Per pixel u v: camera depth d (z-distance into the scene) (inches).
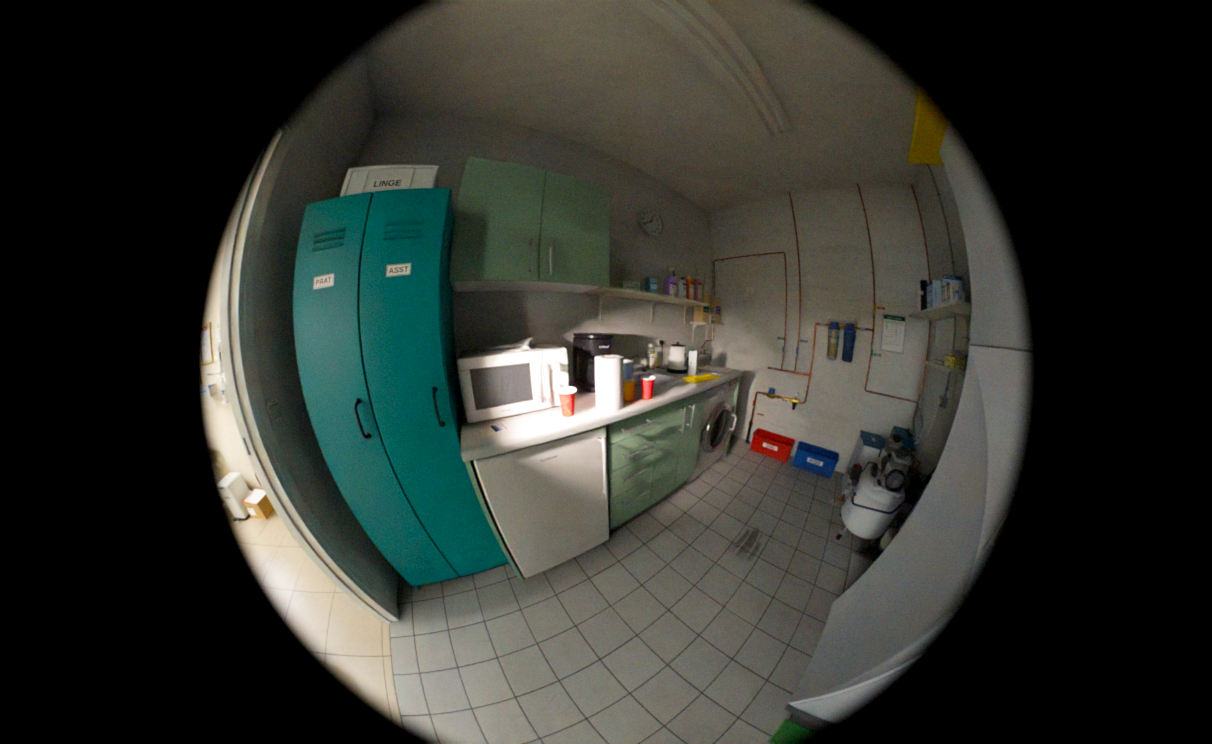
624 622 23.12
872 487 24.49
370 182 11.40
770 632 15.15
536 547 30.58
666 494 53.55
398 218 14.97
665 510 52.88
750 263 75.71
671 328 78.31
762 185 53.55
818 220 48.18
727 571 31.43
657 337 74.44
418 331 20.29
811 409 63.07
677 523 47.79
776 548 33.53
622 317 63.92
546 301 49.34
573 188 35.07
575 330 55.45
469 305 38.77
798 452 61.86
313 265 8.33
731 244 80.47
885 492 21.02
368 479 16.19
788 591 21.91
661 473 49.61
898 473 18.51
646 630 21.29
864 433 42.08
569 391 35.36
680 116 31.41
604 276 43.66
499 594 25.52
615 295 58.68
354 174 8.84
